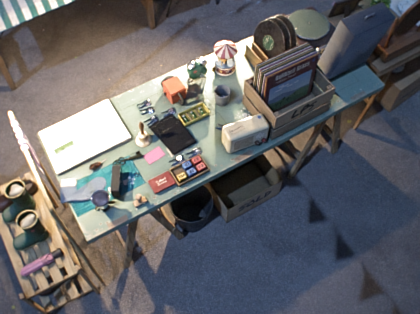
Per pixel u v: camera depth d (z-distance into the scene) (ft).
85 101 11.290
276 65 7.213
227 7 13.032
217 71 8.483
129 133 7.840
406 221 9.698
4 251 9.284
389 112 11.180
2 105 11.232
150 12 12.024
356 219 9.732
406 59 8.967
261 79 7.276
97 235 6.901
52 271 7.548
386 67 8.752
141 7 13.025
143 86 8.360
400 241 9.463
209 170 7.446
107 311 8.708
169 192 7.283
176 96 8.025
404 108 11.262
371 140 10.763
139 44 12.269
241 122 7.416
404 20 8.112
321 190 10.087
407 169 10.363
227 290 8.956
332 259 9.278
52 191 10.025
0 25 9.481
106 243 9.431
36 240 7.638
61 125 7.819
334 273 9.125
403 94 10.821
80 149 7.574
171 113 8.029
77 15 12.877
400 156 10.541
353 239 9.498
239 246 9.428
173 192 7.283
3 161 10.402
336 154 10.559
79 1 13.189
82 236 9.500
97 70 11.802
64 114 11.088
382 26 7.257
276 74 7.145
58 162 7.446
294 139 10.759
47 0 9.753
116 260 9.247
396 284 8.983
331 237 9.525
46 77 11.691
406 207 9.870
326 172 10.317
